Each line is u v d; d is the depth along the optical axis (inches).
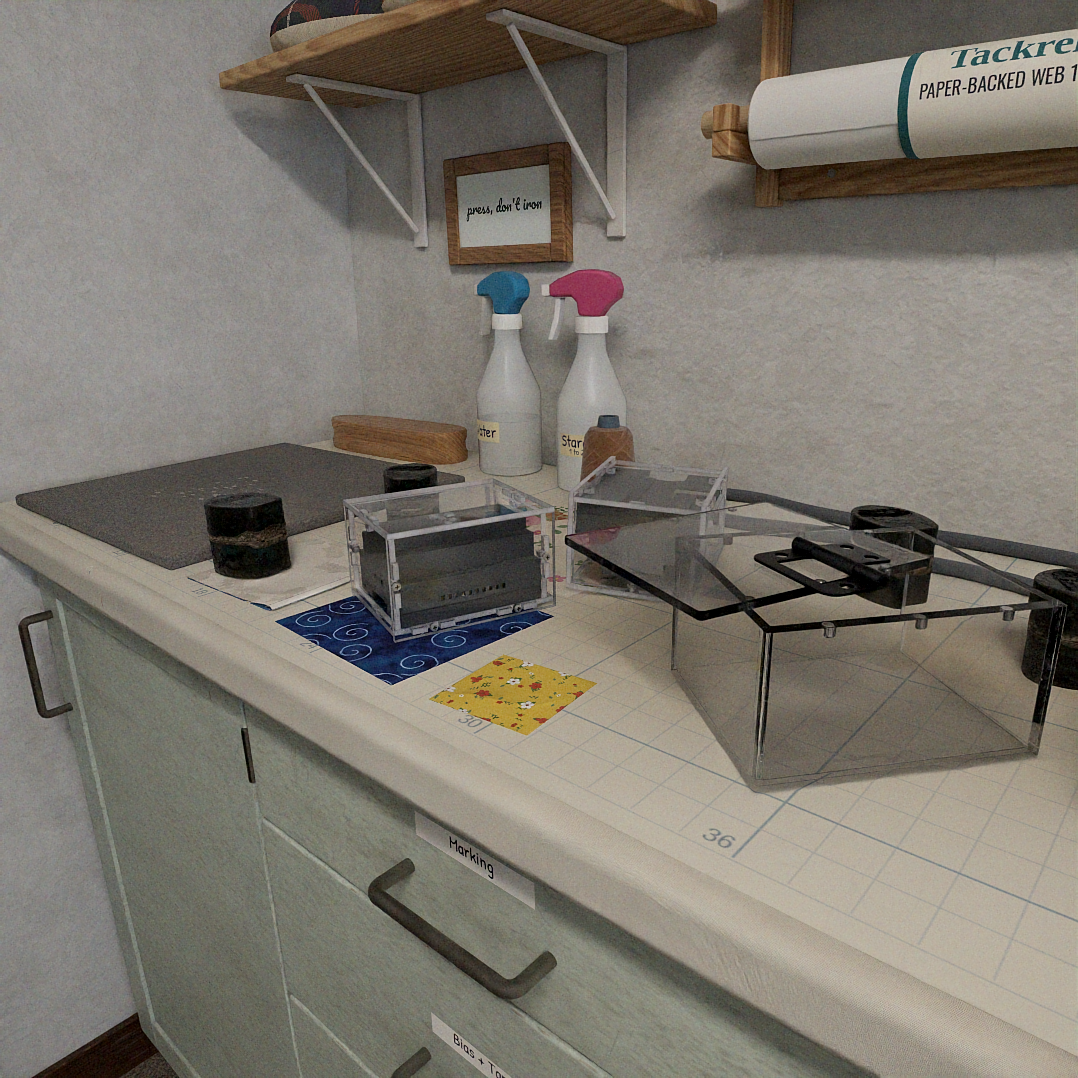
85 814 42.89
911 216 28.15
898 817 14.20
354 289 49.35
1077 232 25.05
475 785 15.75
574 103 36.08
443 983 21.31
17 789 40.05
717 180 32.55
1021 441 27.54
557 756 16.30
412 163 43.17
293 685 19.74
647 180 34.62
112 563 27.99
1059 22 24.00
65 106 36.08
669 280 35.08
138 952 42.26
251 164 43.09
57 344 37.79
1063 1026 10.07
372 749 17.75
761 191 30.28
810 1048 13.66
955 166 26.26
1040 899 12.19
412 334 46.83
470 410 45.14
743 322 33.29
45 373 37.65
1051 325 26.14
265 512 25.73
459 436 41.61
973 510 29.11
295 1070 30.38
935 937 11.57
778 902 12.35
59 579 29.85
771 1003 11.94
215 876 31.53
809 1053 13.70
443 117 41.38
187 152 40.50
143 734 33.12
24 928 41.46
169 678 29.67
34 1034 42.78
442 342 45.34
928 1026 10.41
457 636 21.81
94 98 36.89
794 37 29.25
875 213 28.92
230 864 30.12
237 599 24.62
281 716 20.29
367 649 21.15
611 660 20.30
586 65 35.21
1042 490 27.46
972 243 27.10
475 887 19.21
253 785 26.45
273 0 42.18
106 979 45.41
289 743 23.87
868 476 31.37
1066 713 17.33
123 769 36.12
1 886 40.25
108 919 44.89
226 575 26.27
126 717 34.06
